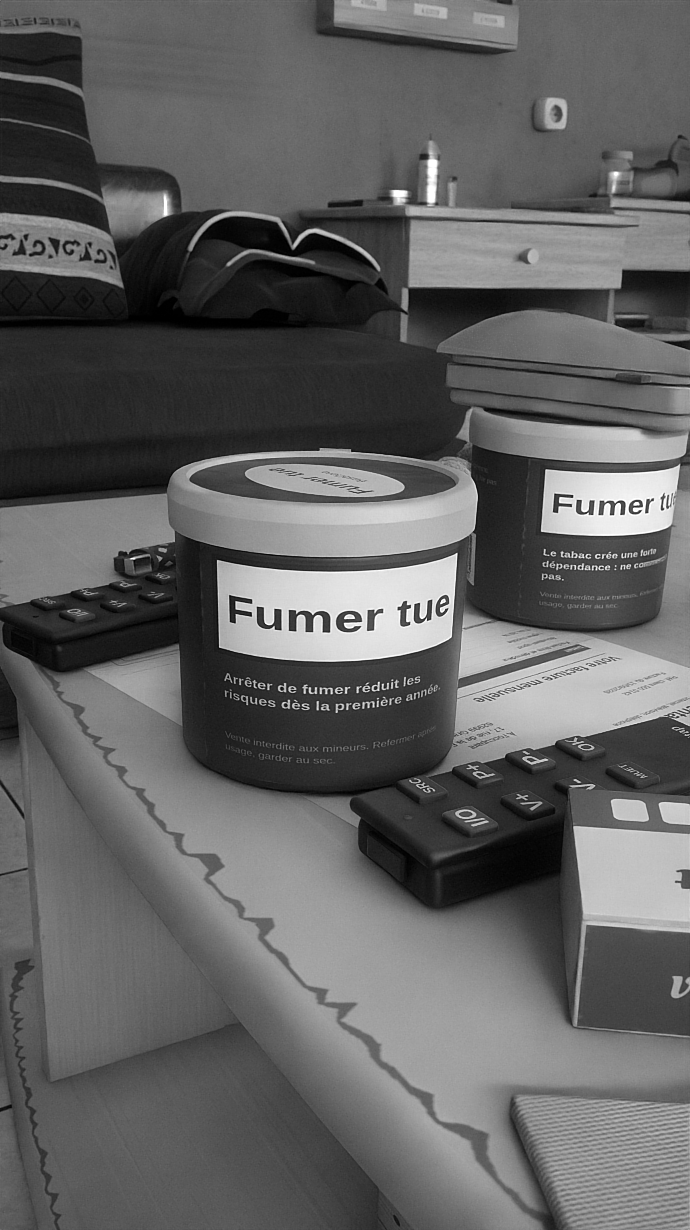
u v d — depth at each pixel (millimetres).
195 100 2368
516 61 2723
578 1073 255
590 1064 258
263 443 1411
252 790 386
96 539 710
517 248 2337
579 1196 213
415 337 2737
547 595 548
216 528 361
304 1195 672
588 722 447
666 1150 224
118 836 376
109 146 2306
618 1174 218
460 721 445
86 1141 709
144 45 2288
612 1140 227
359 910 317
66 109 1811
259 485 386
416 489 385
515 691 477
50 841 712
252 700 374
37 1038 801
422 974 289
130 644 504
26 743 688
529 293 2736
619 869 278
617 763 363
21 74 1779
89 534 722
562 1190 214
